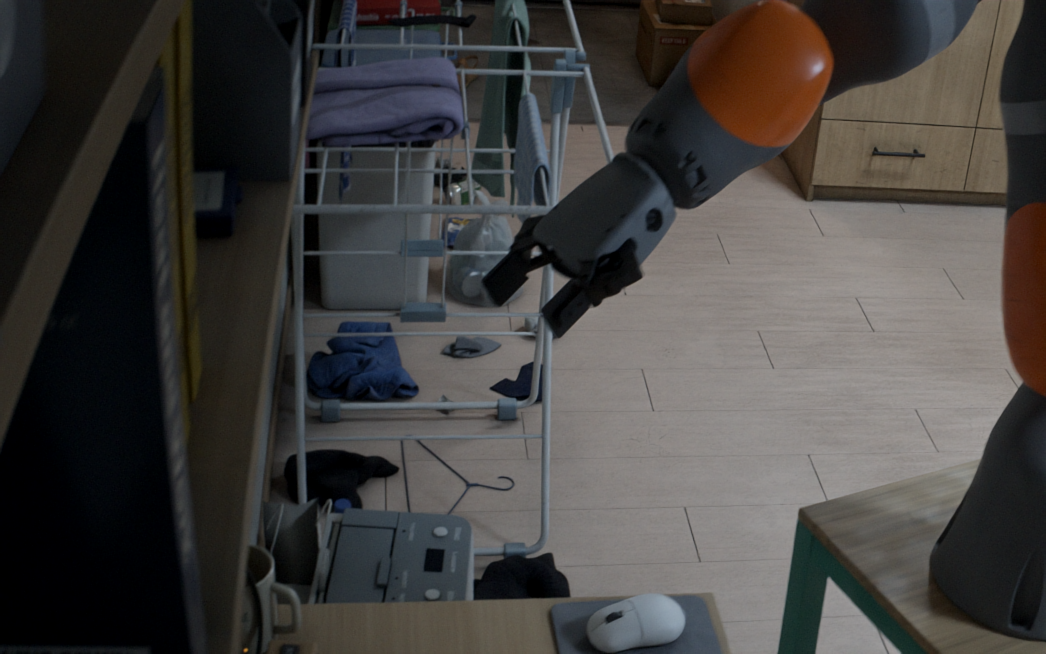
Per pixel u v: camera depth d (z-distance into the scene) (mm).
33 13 298
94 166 312
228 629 610
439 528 2109
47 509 477
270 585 1472
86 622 505
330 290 3527
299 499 2694
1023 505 1724
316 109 2290
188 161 702
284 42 938
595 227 1285
